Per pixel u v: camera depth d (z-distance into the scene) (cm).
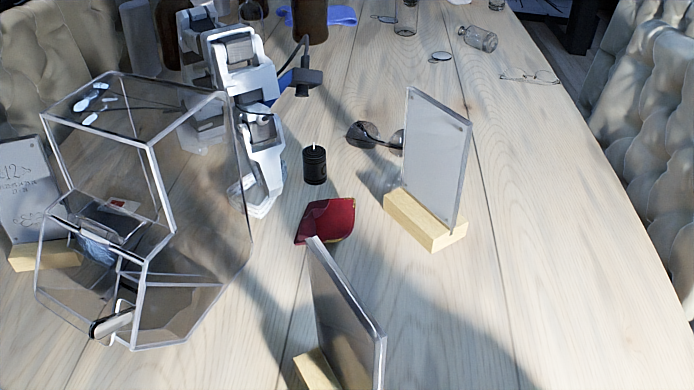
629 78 75.3
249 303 51.1
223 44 45.3
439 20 127.6
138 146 35.4
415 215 58.9
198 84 65.8
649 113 68.7
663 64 65.2
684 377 41.4
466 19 129.3
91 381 42.1
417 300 51.6
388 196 61.9
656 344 45.1
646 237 58.8
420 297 51.9
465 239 59.2
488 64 103.4
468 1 139.2
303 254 57.1
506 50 111.0
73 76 91.4
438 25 124.0
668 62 63.8
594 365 43.8
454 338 47.5
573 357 44.8
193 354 45.6
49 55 85.3
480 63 103.7
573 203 64.7
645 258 55.6
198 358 45.2
